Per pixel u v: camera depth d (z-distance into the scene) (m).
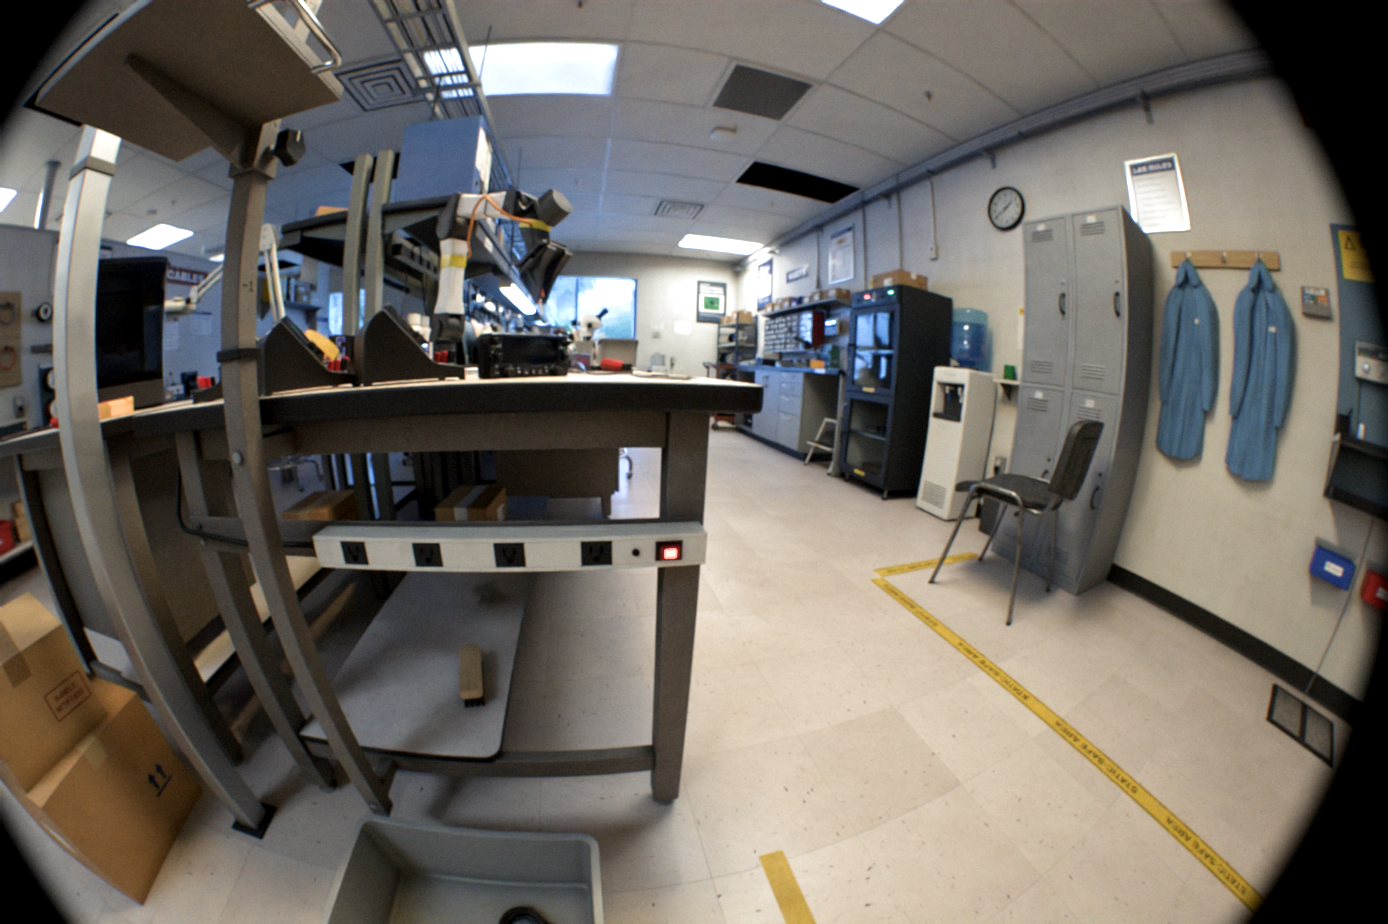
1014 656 1.018
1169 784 0.338
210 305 2.339
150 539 0.473
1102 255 1.017
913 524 2.274
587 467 1.783
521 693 0.990
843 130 2.253
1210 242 0.599
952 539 1.467
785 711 0.950
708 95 2.062
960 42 1.046
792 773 0.754
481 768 0.594
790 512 2.483
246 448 0.320
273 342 0.360
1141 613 1.033
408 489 2.025
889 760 0.747
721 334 6.945
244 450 0.319
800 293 4.700
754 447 4.561
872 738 0.824
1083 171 1.169
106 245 0.988
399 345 0.432
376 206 1.014
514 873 0.479
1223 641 0.628
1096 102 0.880
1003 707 0.822
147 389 0.505
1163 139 0.615
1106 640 0.955
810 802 0.672
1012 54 0.953
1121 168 0.932
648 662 1.156
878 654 1.148
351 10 0.867
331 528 0.429
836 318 3.803
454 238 0.879
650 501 2.632
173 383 1.827
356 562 0.419
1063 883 0.300
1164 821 0.266
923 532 2.145
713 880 0.517
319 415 0.365
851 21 1.169
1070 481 1.052
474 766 0.591
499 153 2.176
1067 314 1.280
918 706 0.903
